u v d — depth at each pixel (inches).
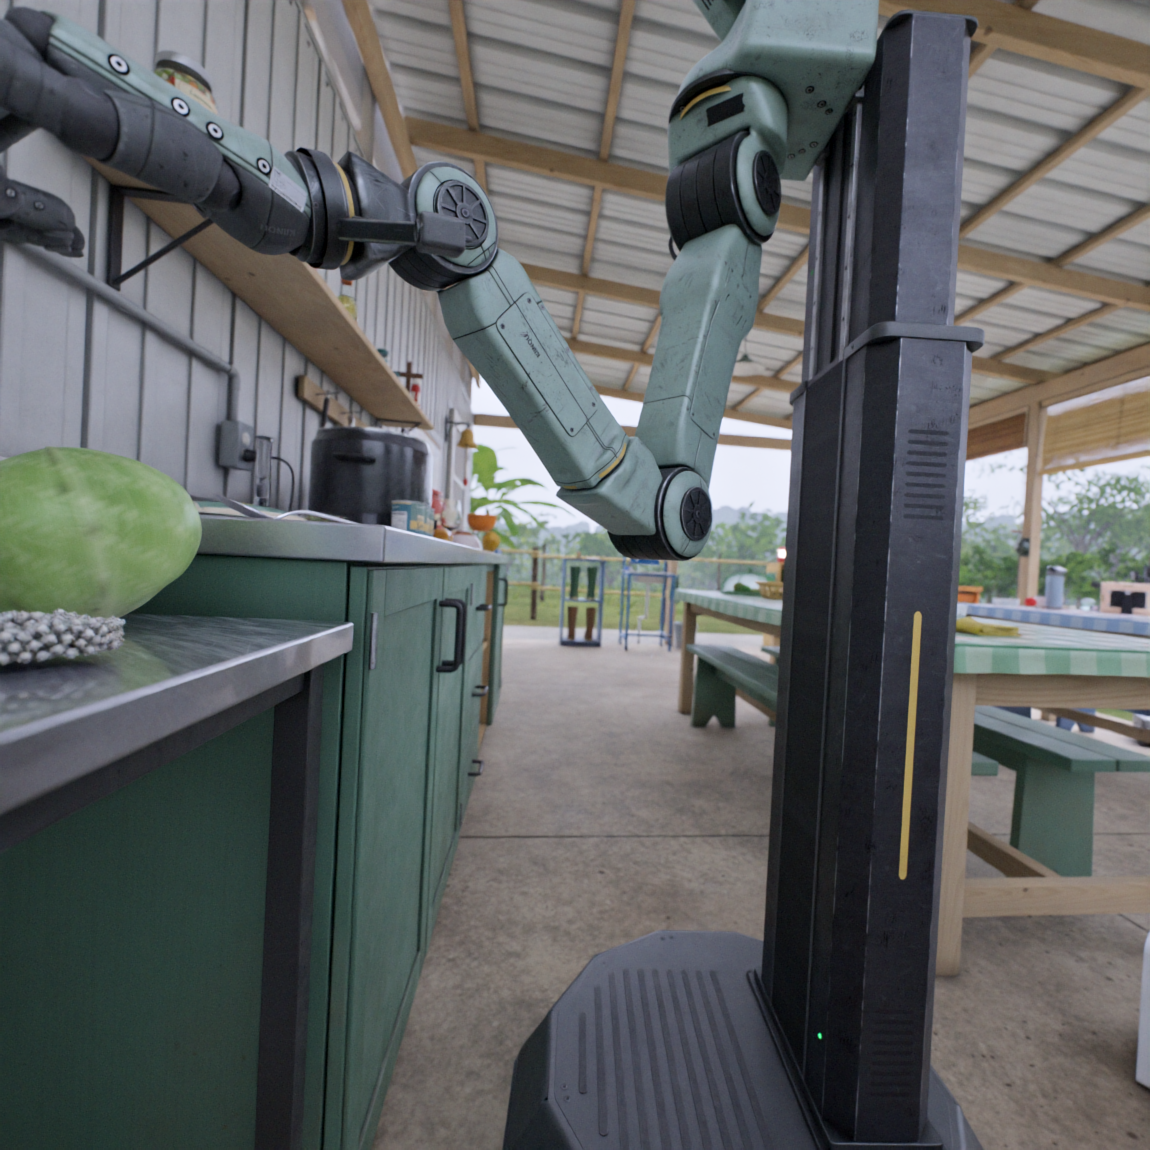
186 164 11.03
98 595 15.92
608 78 97.77
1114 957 53.09
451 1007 43.09
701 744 112.07
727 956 35.33
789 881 29.05
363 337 65.16
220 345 54.04
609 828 73.97
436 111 110.58
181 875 22.91
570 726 119.85
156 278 44.34
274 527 22.73
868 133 25.14
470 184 15.63
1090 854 64.24
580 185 126.56
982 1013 45.27
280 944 20.56
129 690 10.23
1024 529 178.90
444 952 49.07
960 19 23.49
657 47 90.73
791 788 29.41
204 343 51.43
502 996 44.44
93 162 36.98
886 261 23.87
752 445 260.12
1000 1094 38.12
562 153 113.50
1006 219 117.73
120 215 39.80
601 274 162.33
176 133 10.75
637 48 91.39
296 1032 20.79
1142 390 147.57
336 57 86.77
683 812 80.06
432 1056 38.77
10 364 32.66
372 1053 28.67
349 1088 24.11
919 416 23.05
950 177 23.57
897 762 23.21
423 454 63.19
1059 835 63.69
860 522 23.86
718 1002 31.51
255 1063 23.38
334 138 78.04
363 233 13.57
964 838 49.28
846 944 23.79
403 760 32.40
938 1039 42.46
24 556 14.39
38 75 9.14
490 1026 41.52
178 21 45.80
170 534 16.90
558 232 145.59
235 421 53.94
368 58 86.66
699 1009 30.93
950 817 49.09
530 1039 30.34
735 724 128.27
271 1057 20.59
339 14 83.44
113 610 16.97
